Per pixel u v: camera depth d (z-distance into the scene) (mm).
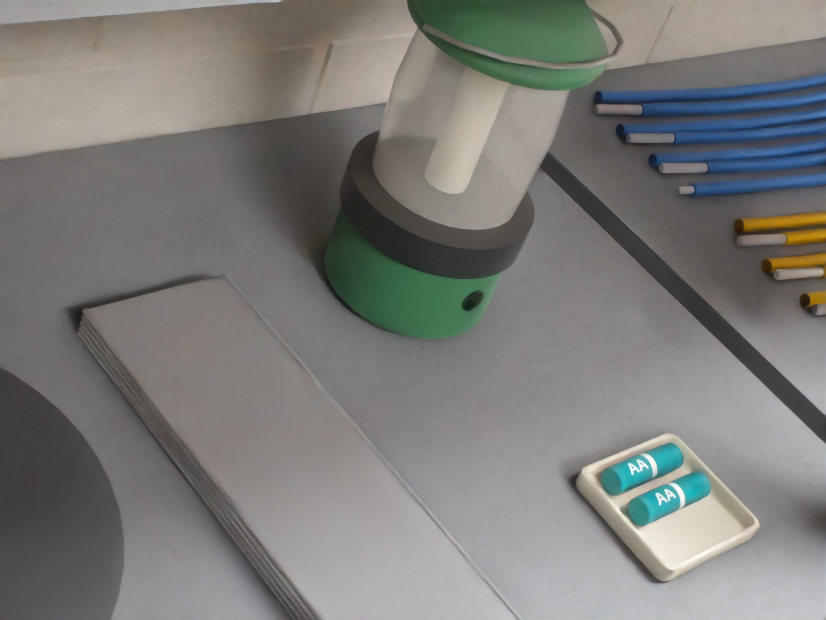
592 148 977
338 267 758
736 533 710
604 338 817
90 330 674
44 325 681
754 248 946
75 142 805
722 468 762
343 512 629
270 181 828
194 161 819
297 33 858
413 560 621
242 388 668
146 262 739
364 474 651
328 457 652
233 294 716
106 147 802
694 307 887
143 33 781
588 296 843
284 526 612
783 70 1176
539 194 911
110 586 462
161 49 799
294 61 871
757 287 910
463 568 627
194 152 826
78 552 466
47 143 793
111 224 753
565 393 768
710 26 1146
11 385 513
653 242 911
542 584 657
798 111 1126
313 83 898
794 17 1221
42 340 673
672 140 1011
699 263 910
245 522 607
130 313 682
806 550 734
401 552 622
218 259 760
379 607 596
